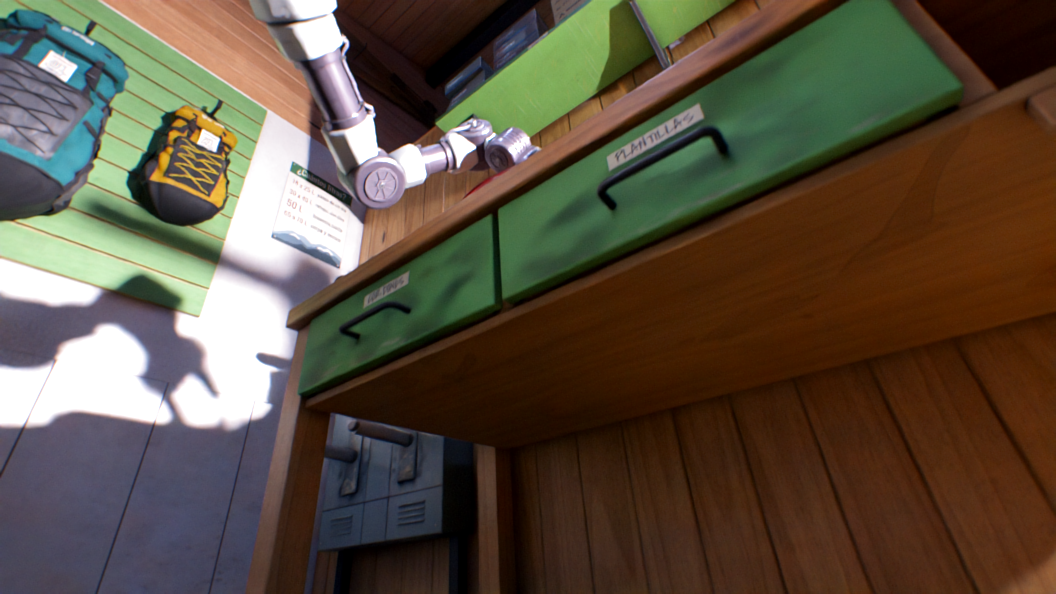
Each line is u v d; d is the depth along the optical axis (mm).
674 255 469
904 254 498
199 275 1525
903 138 368
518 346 633
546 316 564
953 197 420
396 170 812
